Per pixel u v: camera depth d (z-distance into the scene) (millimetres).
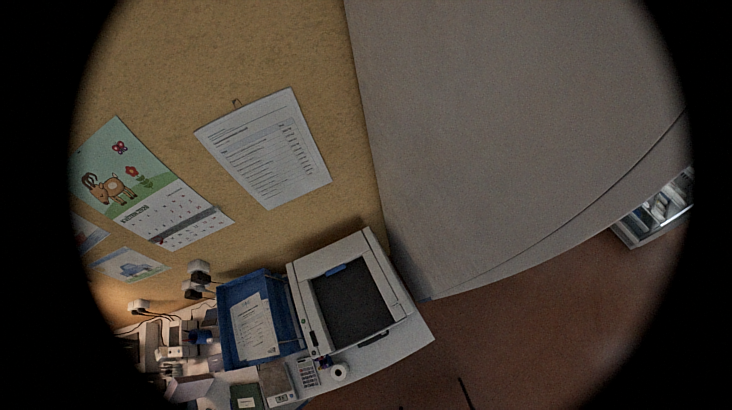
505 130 117
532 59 78
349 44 340
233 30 226
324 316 534
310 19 276
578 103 65
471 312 1137
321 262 626
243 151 366
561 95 72
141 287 426
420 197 326
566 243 96
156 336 499
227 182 403
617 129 52
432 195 276
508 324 1021
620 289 887
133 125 208
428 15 128
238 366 398
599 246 1195
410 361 971
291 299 680
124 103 179
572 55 58
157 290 486
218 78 261
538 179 105
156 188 297
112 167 208
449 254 304
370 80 308
